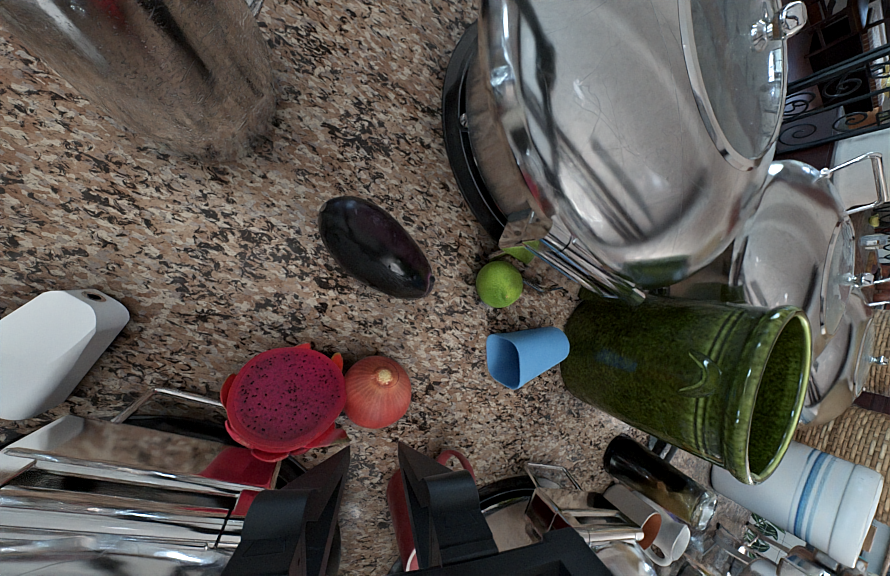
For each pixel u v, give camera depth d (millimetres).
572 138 169
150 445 160
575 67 155
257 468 182
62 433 140
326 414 208
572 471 441
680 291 437
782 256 322
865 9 2531
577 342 366
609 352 320
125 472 138
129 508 123
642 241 202
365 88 260
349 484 293
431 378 319
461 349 331
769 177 350
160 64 115
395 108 274
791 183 338
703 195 192
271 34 224
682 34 152
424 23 275
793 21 157
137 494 139
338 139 256
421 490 105
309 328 263
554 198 193
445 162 301
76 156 184
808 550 681
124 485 136
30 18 86
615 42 150
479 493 361
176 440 173
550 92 162
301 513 83
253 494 163
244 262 236
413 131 283
